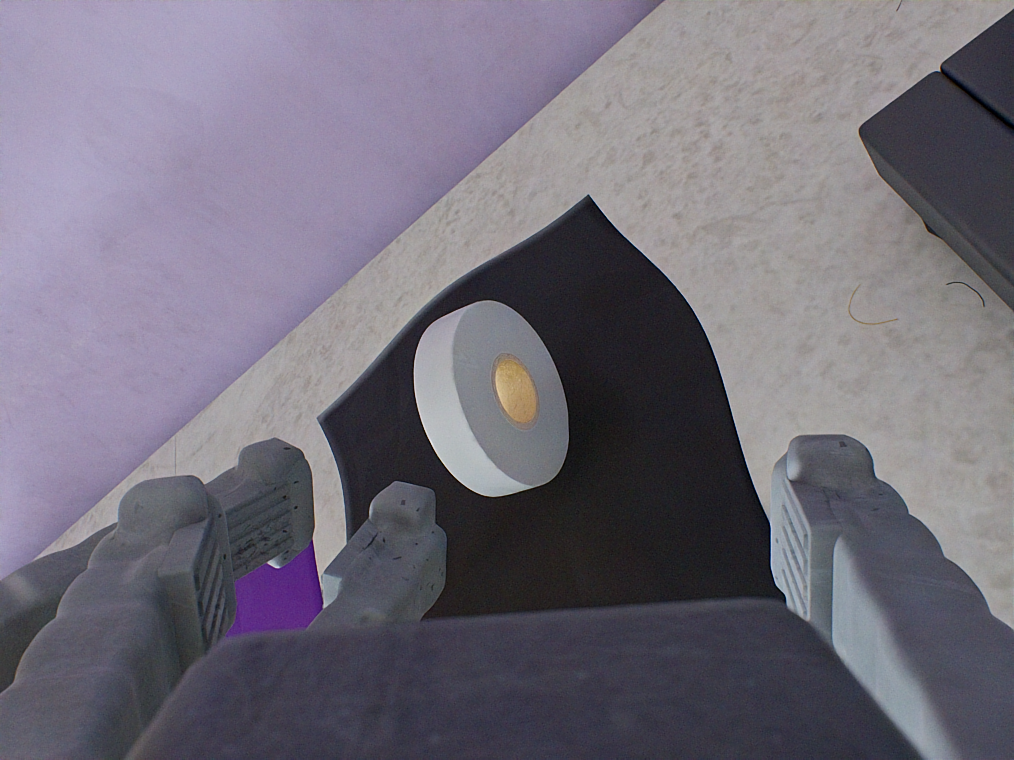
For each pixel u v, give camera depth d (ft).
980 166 0.779
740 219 1.099
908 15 1.064
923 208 0.840
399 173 1.577
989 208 0.757
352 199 1.591
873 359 0.905
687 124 1.234
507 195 1.439
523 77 1.498
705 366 1.037
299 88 1.402
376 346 1.498
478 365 0.998
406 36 1.385
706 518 0.950
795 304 0.994
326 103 1.434
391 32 1.373
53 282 1.551
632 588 0.973
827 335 0.951
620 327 1.151
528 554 1.089
